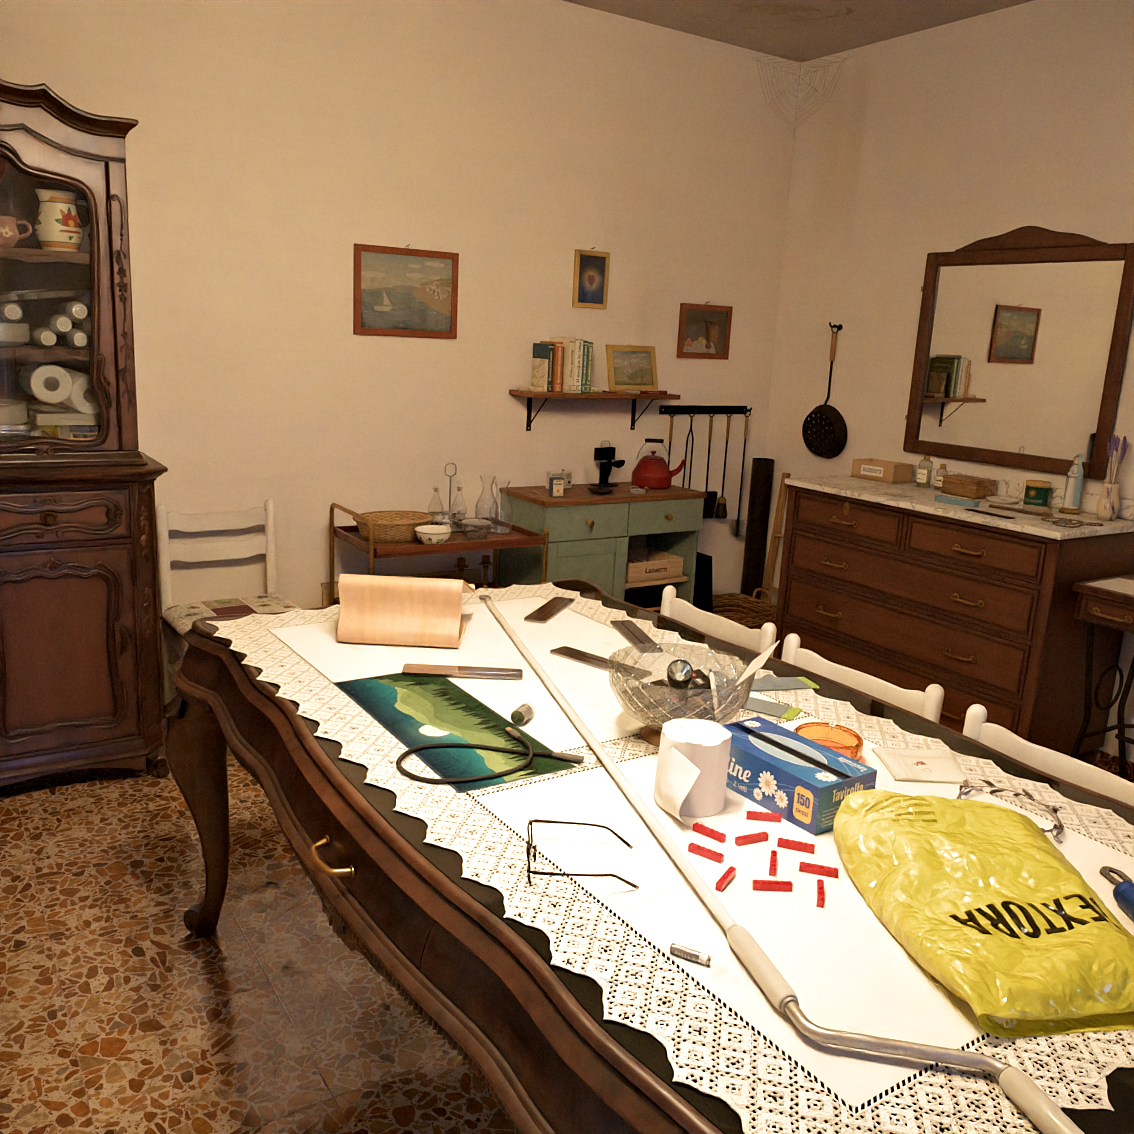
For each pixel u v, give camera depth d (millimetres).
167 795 3102
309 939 2412
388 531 3530
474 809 1388
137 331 3301
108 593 3004
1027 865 1180
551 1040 982
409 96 3618
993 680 3394
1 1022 2081
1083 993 1006
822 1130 848
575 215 4087
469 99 3741
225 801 2314
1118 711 3411
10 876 2618
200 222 3333
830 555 3960
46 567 2884
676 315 4469
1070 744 3468
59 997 2165
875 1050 933
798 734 1528
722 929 1133
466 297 3906
